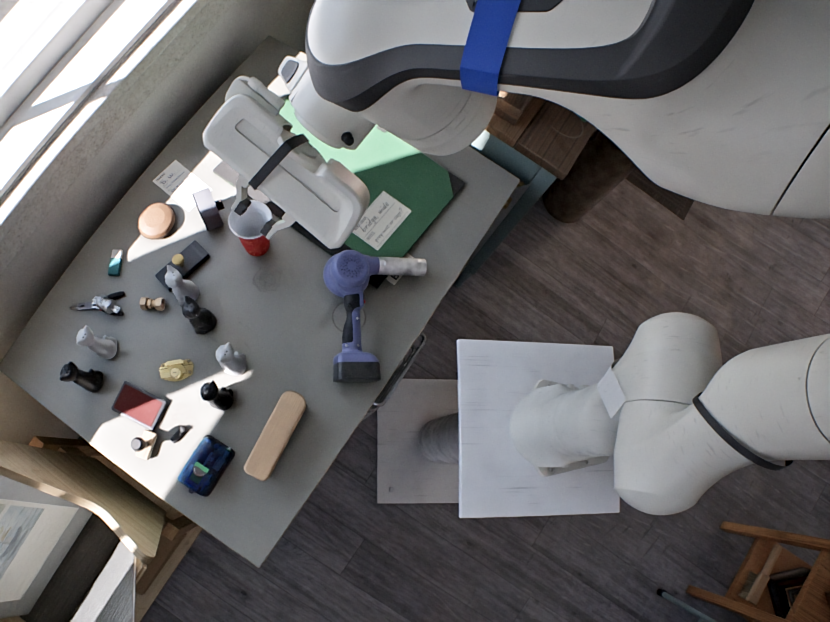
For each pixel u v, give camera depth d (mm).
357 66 265
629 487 486
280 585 1573
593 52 194
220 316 885
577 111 225
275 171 466
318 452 863
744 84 183
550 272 1702
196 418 866
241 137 450
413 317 891
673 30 178
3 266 784
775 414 333
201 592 1566
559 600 1580
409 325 890
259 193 902
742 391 359
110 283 889
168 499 850
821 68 173
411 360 992
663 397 469
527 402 815
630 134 219
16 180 712
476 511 822
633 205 1741
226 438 863
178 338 880
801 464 1645
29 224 780
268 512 851
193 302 782
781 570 1444
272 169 458
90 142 785
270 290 892
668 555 1601
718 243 1734
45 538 993
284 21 1052
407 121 320
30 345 874
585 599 1582
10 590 972
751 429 356
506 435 836
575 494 828
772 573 1443
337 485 1610
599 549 1601
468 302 1682
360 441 1626
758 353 363
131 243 898
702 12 173
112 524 888
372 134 920
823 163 185
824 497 1634
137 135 898
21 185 713
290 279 895
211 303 888
